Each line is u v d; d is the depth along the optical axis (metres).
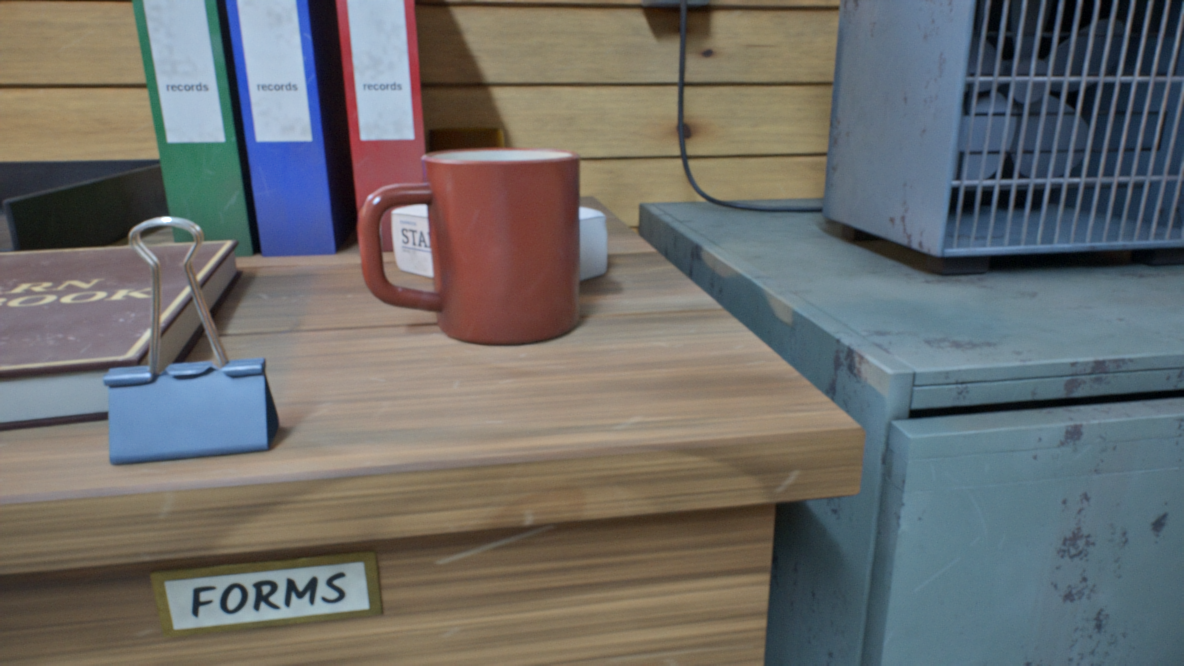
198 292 0.267
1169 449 0.398
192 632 0.302
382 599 0.313
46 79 0.802
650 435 0.288
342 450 0.277
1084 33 0.561
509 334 0.383
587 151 0.919
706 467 0.286
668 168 0.941
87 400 0.302
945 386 0.389
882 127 0.609
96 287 0.409
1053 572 0.410
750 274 0.579
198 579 0.295
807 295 0.520
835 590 0.455
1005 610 0.413
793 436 0.289
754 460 0.288
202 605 0.298
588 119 0.908
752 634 0.351
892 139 0.595
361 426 0.297
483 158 0.428
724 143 0.944
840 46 0.670
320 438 0.287
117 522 0.254
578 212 0.396
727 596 0.342
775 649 0.559
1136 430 0.391
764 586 0.343
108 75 0.811
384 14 0.563
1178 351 0.408
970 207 0.738
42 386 0.296
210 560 0.295
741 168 0.957
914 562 0.392
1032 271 0.585
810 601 0.492
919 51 0.554
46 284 0.416
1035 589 0.412
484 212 0.363
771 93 0.935
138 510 0.254
